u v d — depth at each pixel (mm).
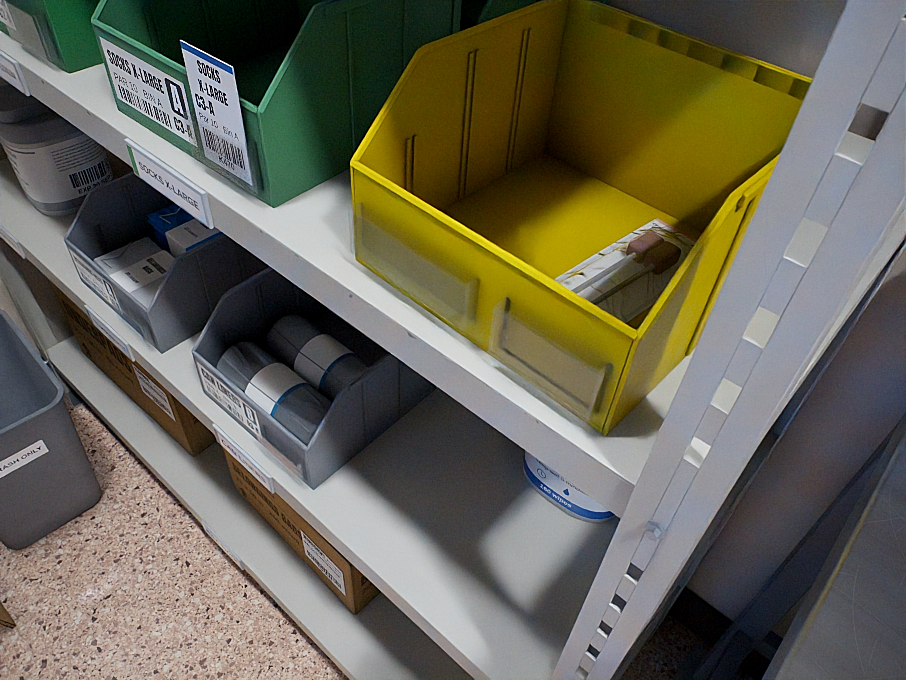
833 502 814
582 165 541
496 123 492
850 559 347
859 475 744
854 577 341
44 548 1275
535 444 389
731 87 430
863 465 766
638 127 490
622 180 521
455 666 1031
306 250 465
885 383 752
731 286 248
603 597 418
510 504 760
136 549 1282
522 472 789
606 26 468
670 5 700
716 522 757
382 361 729
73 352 1427
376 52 498
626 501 359
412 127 429
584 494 713
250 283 809
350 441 767
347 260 460
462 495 764
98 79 619
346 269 454
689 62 441
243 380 795
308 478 749
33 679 1119
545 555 719
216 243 859
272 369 795
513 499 764
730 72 426
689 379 284
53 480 1221
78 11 603
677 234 489
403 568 702
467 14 573
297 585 1106
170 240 952
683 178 485
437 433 822
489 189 520
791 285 233
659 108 471
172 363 878
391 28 497
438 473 783
